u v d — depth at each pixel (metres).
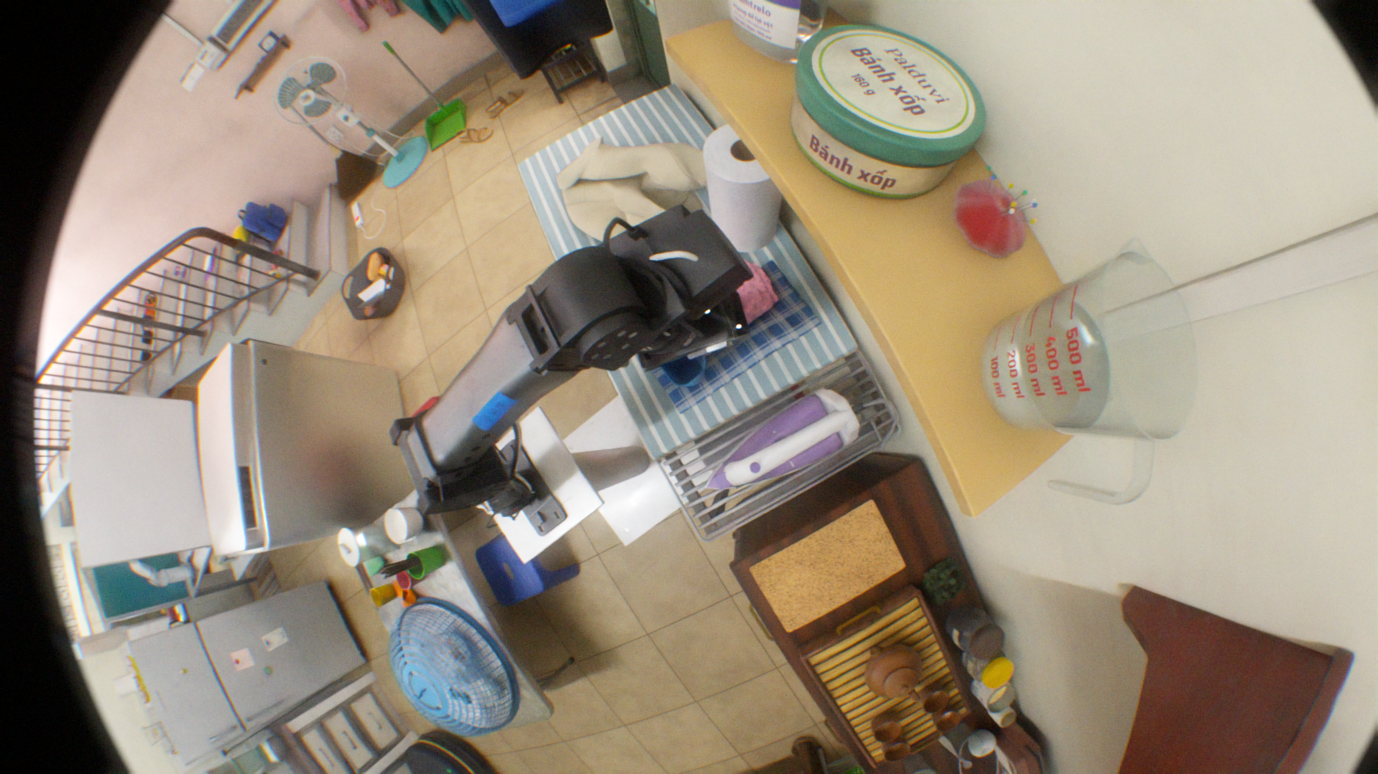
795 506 0.916
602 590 1.508
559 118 1.589
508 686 0.995
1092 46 0.099
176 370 0.672
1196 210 0.103
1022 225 0.213
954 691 0.649
